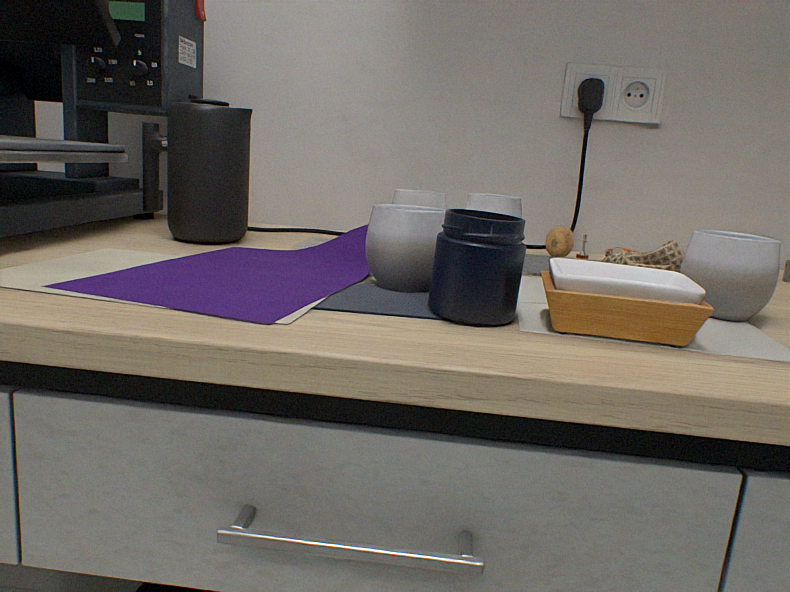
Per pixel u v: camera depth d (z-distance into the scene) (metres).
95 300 0.499
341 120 1.037
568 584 0.458
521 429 0.443
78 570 0.494
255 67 1.032
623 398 0.403
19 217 0.692
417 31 0.998
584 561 0.454
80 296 0.503
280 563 0.476
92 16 0.743
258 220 1.085
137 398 0.465
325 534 0.468
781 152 0.987
